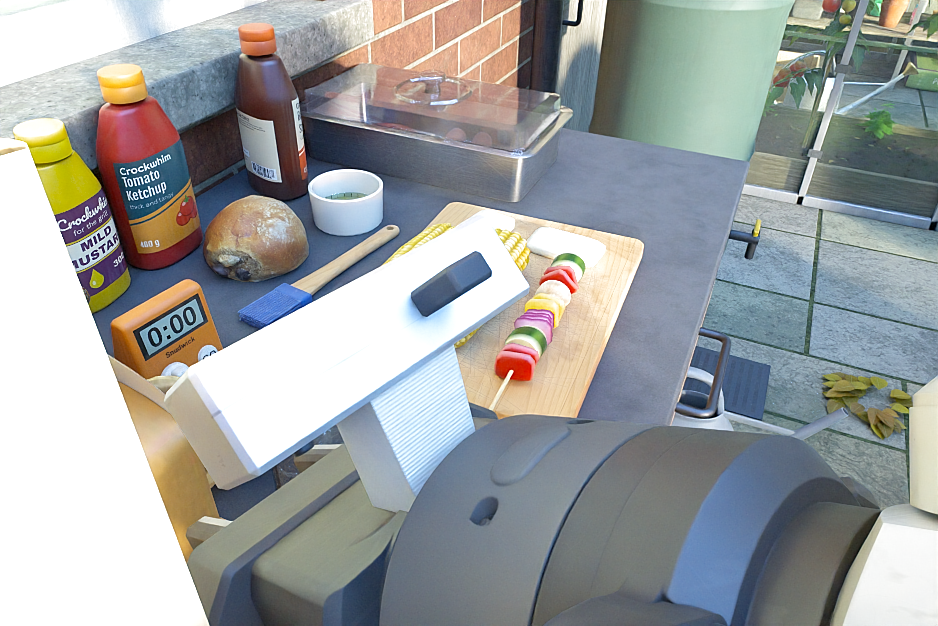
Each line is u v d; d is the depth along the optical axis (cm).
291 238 68.2
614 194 85.9
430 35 128.9
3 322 5.8
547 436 15.2
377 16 111.2
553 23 165.4
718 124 145.9
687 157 95.3
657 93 144.2
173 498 37.8
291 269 69.6
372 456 17.1
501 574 13.0
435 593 14.0
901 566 9.2
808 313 223.4
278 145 78.3
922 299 230.5
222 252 66.8
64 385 6.4
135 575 7.7
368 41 110.7
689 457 12.9
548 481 13.9
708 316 220.5
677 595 10.8
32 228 5.8
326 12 93.0
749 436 13.4
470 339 59.7
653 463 13.1
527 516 13.5
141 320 50.7
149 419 37.2
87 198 60.1
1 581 6.5
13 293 5.8
